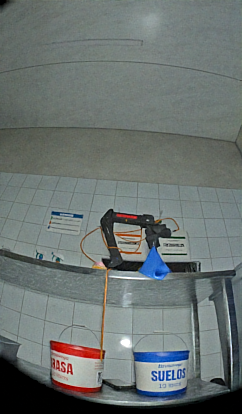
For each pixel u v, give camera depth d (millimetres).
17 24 1557
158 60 2104
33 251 1395
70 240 1525
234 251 1578
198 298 1096
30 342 864
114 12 1661
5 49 1773
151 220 1155
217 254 1554
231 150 2688
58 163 2165
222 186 2150
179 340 1040
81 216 1700
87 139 2533
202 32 1816
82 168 2142
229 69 2117
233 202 1984
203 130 2766
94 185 1975
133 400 418
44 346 875
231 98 2397
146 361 621
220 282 878
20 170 2027
